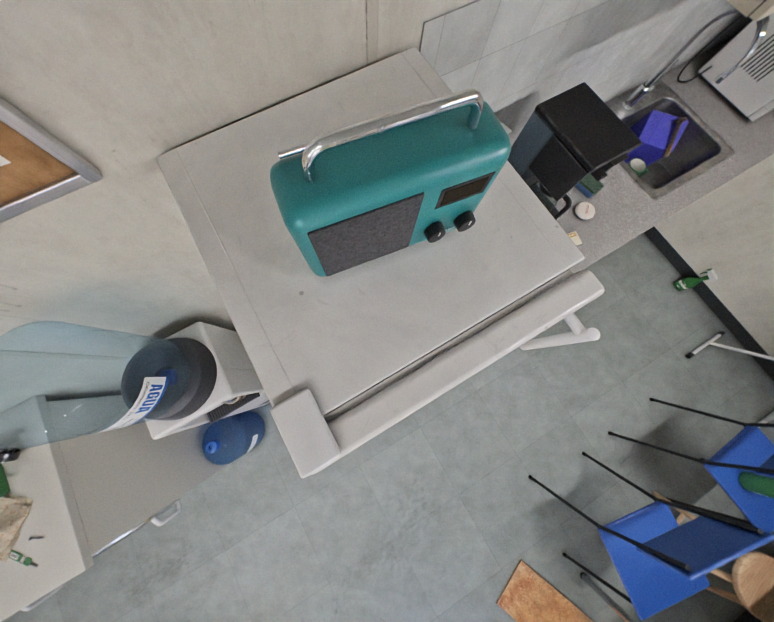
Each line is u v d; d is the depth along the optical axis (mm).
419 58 467
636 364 1797
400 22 455
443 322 362
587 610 1487
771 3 459
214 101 417
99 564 1511
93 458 929
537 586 1502
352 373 345
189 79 379
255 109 458
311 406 324
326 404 336
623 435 1695
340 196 228
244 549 1535
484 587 1506
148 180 470
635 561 1157
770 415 1716
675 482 1638
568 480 1633
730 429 1710
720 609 1495
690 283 1833
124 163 428
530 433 1691
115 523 890
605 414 1722
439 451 1662
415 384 347
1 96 307
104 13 293
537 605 1482
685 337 1842
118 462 999
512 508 1596
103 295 648
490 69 646
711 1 881
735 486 1227
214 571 1509
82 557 771
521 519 1584
